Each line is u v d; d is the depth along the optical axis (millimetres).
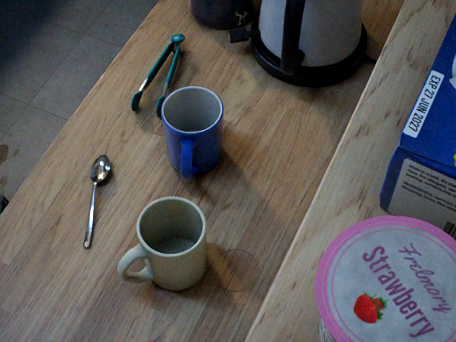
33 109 2222
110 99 1062
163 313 874
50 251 920
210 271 907
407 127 348
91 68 2317
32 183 979
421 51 450
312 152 1010
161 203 857
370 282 286
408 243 296
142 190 974
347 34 1029
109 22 2436
